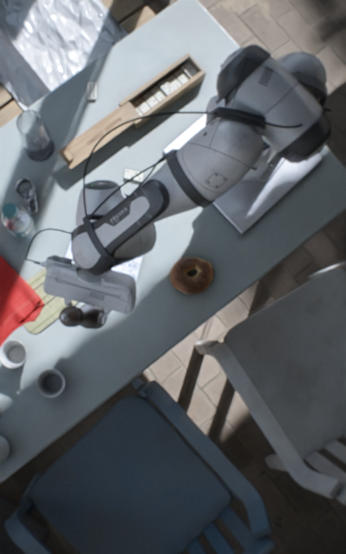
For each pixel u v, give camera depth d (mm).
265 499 2411
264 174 1820
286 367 2068
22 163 1854
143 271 1800
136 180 1836
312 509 2402
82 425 2465
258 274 1795
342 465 2428
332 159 1847
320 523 2393
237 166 1155
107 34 2242
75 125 1871
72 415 1738
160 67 1898
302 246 2568
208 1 2748
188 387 2484
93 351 1765
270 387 2058
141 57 1904
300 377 2062
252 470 2430
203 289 1770
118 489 2012
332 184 1835
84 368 1758
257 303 2534
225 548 1795
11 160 1856
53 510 2003
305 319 2092
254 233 1814
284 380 2061
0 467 1717
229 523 1897
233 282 1792
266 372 2066
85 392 1748
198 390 2482
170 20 1923
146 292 1790
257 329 2089
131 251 1361
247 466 2432
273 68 1148
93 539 1987
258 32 2722
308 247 2567
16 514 1835
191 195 1206
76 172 1848
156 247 1810
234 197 1820
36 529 2293
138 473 2019
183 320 1776
